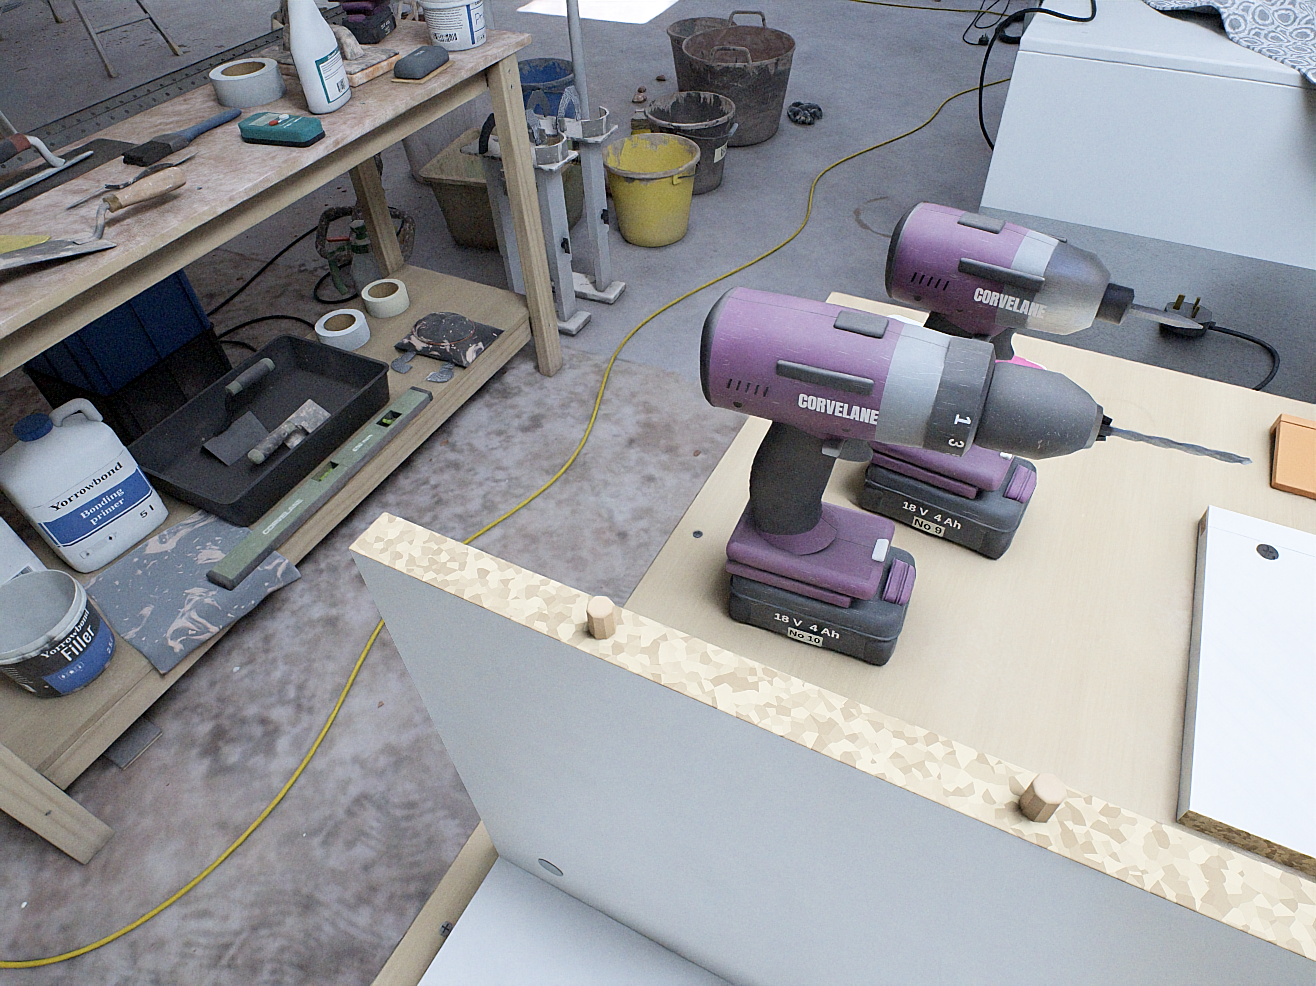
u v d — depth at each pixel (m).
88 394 1.715
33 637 1.348
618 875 0.361
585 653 0.228
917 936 0.252
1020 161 1.344
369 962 1.191
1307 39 1.172
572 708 0.258
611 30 4.338
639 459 1.939
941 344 0.403
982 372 0.388
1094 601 0.572
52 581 1.319
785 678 0.219
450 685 0.298
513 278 2.304
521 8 4.717
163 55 4.411
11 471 1.338
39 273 1.034
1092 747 0.496
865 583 0.501
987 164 3.004
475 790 0.378
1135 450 0.679
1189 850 0.182
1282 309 1.109
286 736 1.459
